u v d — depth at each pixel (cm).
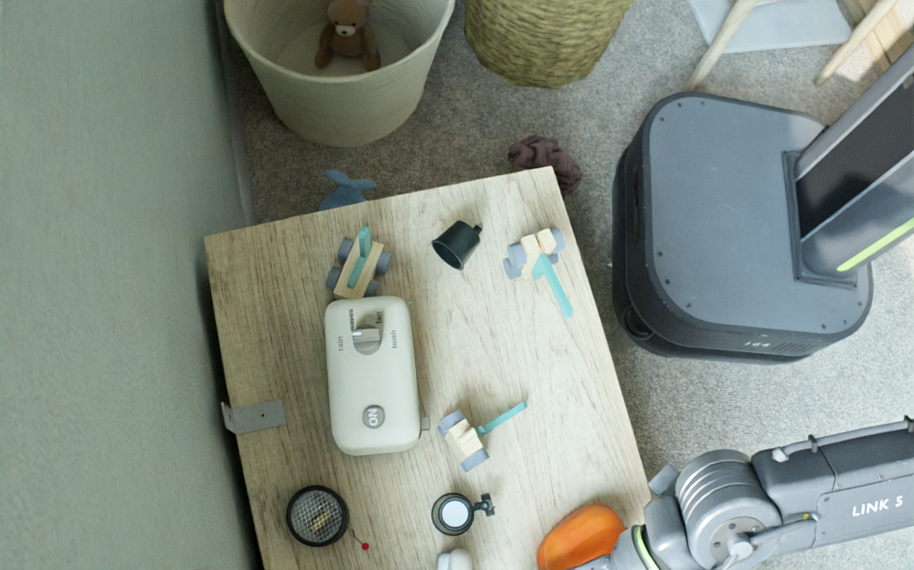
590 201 146.7
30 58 34.2
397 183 143.9
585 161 149.3
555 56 140.8
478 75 153.0
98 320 39.5
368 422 59.9
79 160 40.8
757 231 120.5
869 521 46.7
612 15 131.7
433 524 66.4
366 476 67.2
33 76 34.4
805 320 116.6
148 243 55.2
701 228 119.5
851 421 138.4
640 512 68.5
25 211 31.2
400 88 128.3
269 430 67.6
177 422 52.8
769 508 46.0
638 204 122.9
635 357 138.1
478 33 146.1
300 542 64.9
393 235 74.4
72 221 37.9
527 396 70.9
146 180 58.2
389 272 73.2
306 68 148.8
